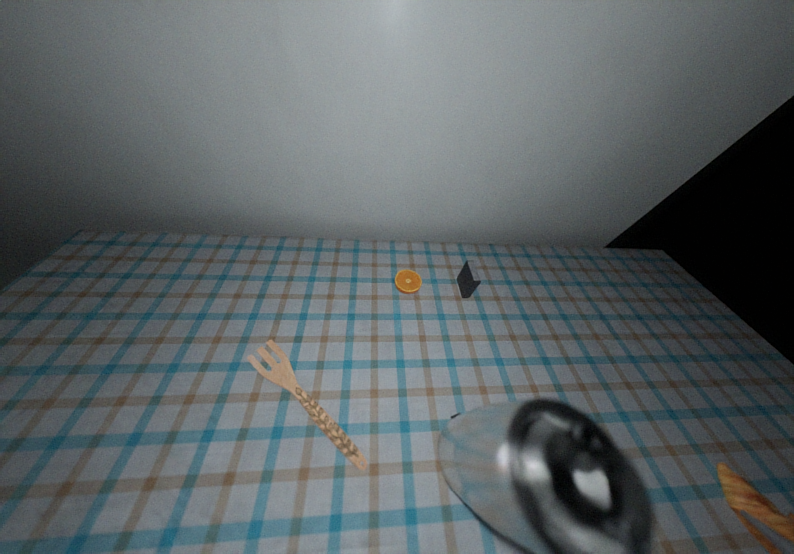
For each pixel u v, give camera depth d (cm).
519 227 71.0
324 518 30.5
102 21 34.1
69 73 38.7
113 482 30.9
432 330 49.7
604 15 35.0
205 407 37.2
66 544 27.3
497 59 38.8
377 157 51.9
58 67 38.1
